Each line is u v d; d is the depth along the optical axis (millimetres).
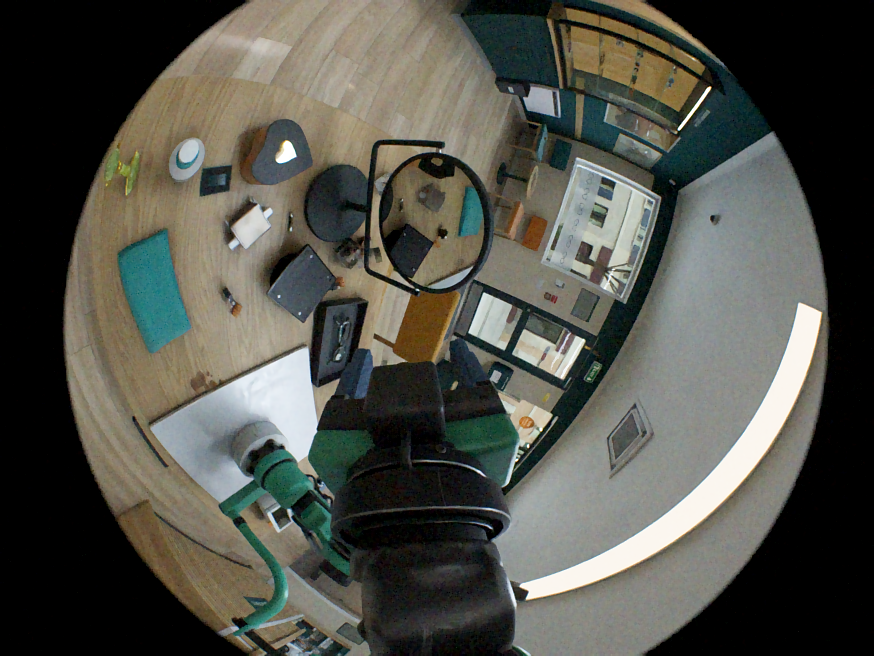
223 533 806
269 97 144
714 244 1174
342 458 68
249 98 121
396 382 80
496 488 59
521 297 3528
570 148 2453
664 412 1436
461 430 80
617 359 3025
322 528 233
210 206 172
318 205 323
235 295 268
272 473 312
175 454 175
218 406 274
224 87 75
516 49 859
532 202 3071
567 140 2519
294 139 192
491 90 1576
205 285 213
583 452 2671
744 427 452
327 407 92
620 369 2851
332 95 656
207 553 458
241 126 143
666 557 435
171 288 153
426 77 974
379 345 2196
